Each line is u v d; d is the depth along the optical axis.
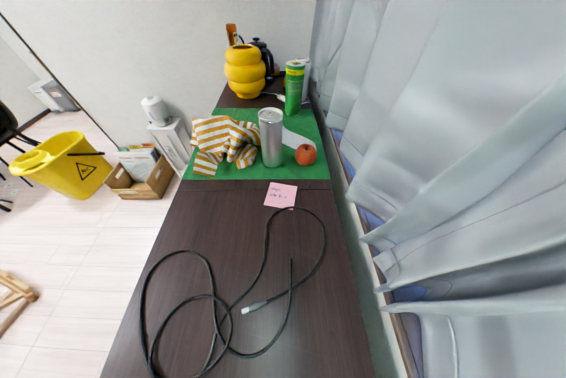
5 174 1.608
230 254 0.343
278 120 0.378
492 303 0.119
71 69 0.939
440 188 0.177
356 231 0.436
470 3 0.140
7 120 1.385
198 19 0.801
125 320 0.271
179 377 0.232
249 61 0.632
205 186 0.449
